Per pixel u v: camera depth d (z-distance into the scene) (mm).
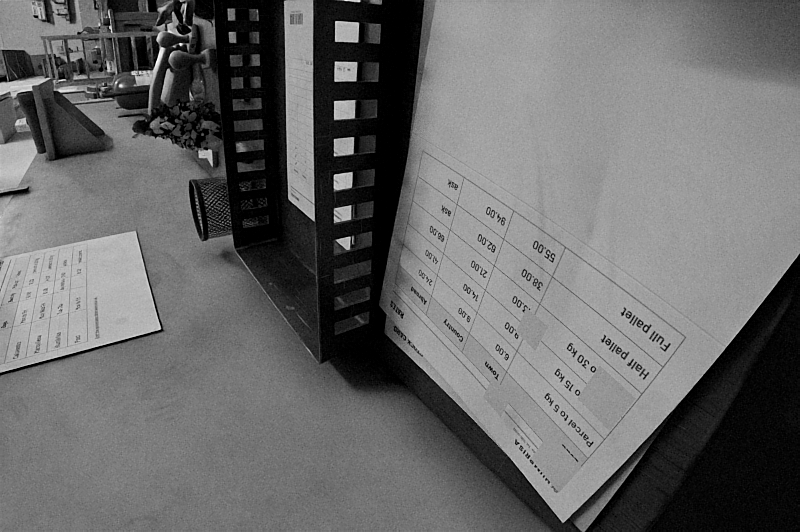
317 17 233
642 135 155
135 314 445
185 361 389
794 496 274
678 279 155
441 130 252
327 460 306
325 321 336
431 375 325
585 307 196
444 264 279
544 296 216
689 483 290
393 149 307
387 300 349
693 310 152
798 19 103
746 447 318
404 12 262
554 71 180
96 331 413
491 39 204
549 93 186
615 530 211
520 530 261
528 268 222
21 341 387
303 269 492
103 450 292
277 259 512
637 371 178
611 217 175
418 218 291
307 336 386
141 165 987
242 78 563
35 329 406
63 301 456
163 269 541
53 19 5546
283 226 540
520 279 228
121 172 932
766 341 137
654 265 163
